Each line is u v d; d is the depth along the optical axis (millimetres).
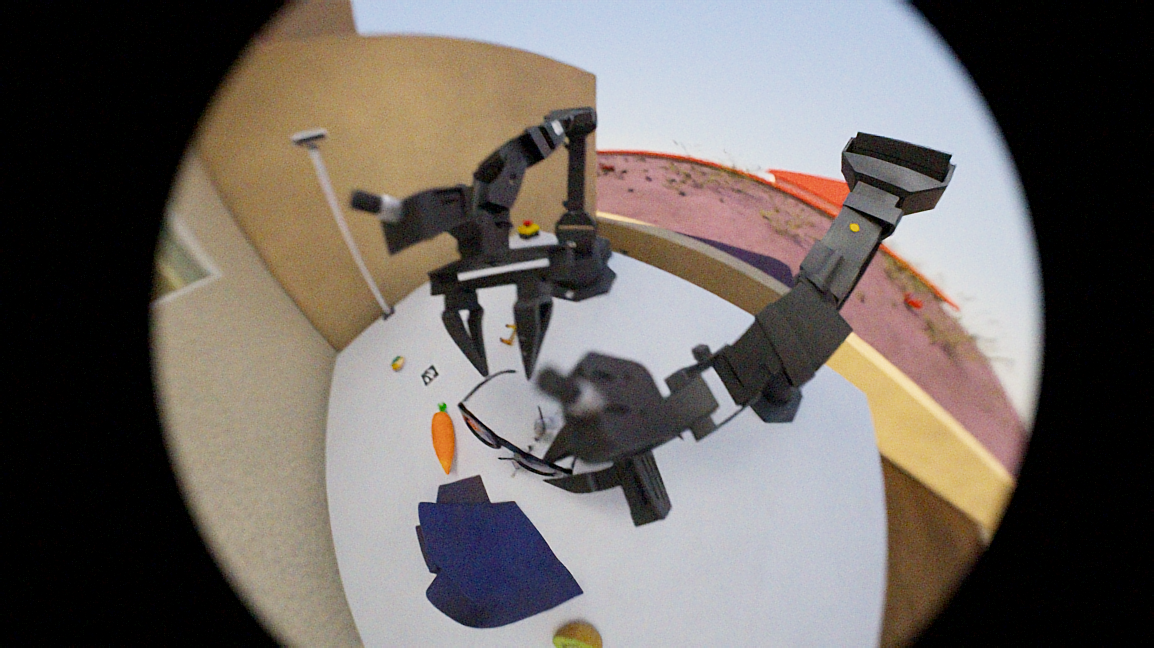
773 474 185
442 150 435
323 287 263
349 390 249
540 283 156
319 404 183
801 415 246
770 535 113
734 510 163
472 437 256
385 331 417
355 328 430
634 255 1419
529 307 146
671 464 237
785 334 101
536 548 143
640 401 85
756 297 946
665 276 587
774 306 112
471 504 167
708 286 1157
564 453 183
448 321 153
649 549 145
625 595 95
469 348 168
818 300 82
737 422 270
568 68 490
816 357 79
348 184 212
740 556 106
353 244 271
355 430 188
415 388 301
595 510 193
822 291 79
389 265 499
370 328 425
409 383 307
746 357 124
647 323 444
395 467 175
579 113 225
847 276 64
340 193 202
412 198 52
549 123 146
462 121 409
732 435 255
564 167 962
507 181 135
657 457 248
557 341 408
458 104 343
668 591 92
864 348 483
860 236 53
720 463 225
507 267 634
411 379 315
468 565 92
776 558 82
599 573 122
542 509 190
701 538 144
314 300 238
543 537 158
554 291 511
